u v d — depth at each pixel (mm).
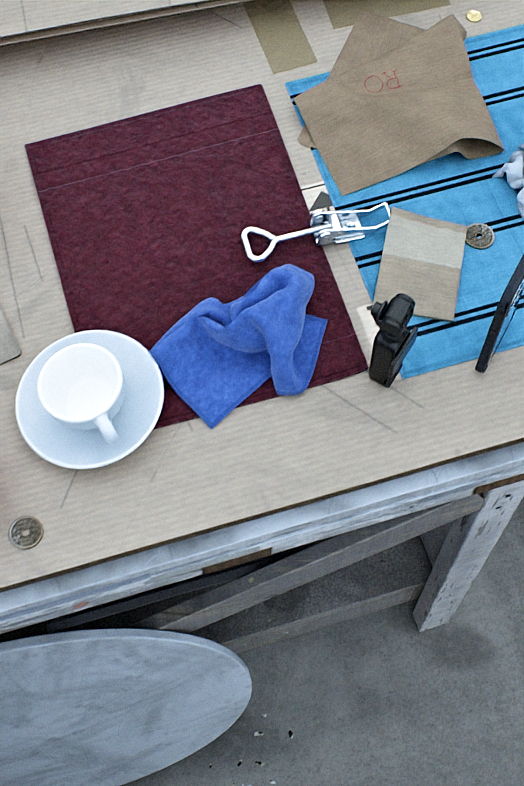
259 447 1169
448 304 1234
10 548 1125
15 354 1218
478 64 1389
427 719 1917
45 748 1643
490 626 1985
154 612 1805
